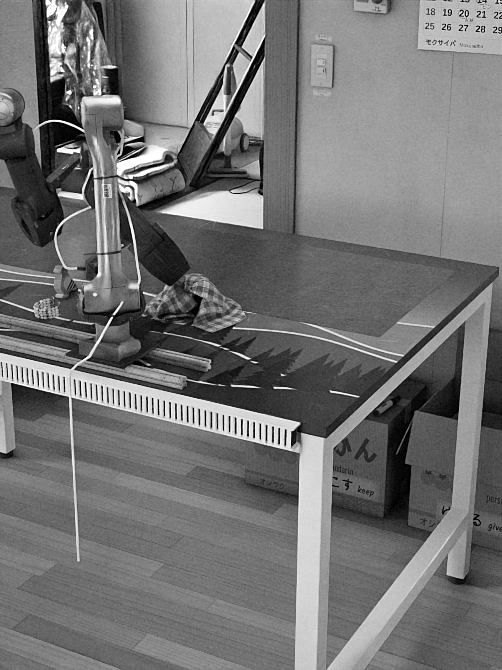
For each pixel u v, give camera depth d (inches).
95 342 95.95
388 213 145.27
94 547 137.08
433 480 138.10
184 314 105.84
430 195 142.04
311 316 107.09
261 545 137.65
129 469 153.65
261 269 118.29
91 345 95.81
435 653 119.91
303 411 89.86
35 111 165.58
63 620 124.52
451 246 142.84
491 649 120.54
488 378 144.06
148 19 319.12
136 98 328.61
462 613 126.00
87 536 139.18
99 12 318.81
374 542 138.41
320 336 103.01
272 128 148.35
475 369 121.64
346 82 142.46
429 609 126.62
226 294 111.97
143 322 105.67
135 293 95.26
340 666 103.68
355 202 146.85
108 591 129.25
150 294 111.94
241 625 123.91
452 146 138.89
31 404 170.62
